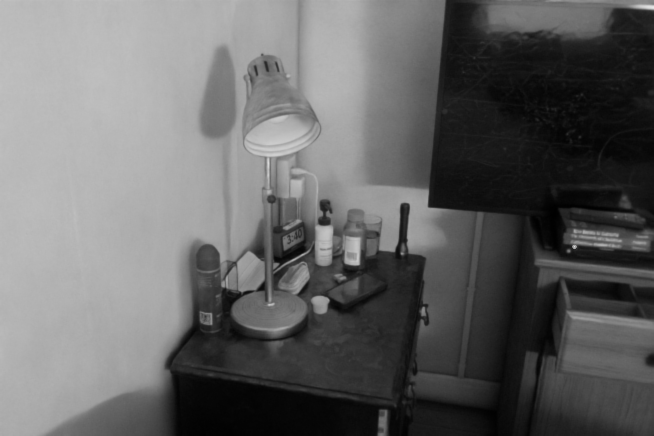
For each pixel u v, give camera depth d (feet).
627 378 4.456
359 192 6.788
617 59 4.662
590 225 4.779
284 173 6.060
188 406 4.125
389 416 3.940
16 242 2.567
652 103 4.739
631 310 4.995
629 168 4.955
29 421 2.770
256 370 3.914
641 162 4.921
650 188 4.987
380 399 3.715
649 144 4.858
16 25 2.437
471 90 4.933
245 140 3.728
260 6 5.141
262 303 4.423
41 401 2.839
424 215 6.714
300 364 3.984
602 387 5.154
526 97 4.881
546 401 5.316
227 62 4.572
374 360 4.043
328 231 5.195
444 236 6.748
